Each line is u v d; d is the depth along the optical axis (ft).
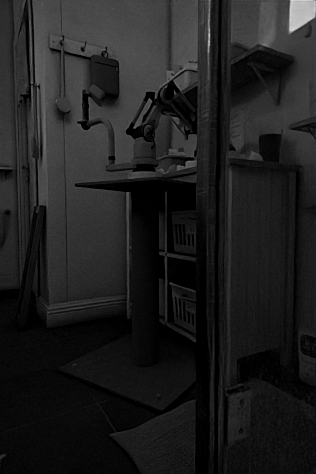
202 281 1.448
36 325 6.162
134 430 3.076
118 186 4.207
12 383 4.018
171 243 5.154
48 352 4.930
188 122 4.821
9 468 2.692
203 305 1.448
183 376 4.082
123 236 6.687
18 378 4.142
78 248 6.240
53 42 5.807
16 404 3.568
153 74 6.858
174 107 4.623
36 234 6.001
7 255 9.189
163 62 6.961
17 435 3.068
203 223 1.430
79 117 6.143
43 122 5.999
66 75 5.995
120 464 2.701
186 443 2.900
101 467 2.671
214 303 1.437
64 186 6.061
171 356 4.658
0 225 8.866
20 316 5.945
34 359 4.692
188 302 4.671
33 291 8.943
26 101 8.987
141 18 6.668
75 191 6.163
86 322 6.303
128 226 6.354
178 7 6.719
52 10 5.832
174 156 5.839
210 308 1.428
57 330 5.880
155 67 6.873
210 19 1.361
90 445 2.924
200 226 1.449
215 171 1.406
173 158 5.862
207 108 1.389
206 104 1.394
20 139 9.022
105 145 6.413
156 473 2.564
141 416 3.344
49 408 3.490
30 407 3.510
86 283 6.351
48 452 2.845
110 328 5.952
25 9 7.286
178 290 4.879
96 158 6.335
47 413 3.402
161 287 5.338
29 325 6.166
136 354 4.372
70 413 3.400
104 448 2.886
